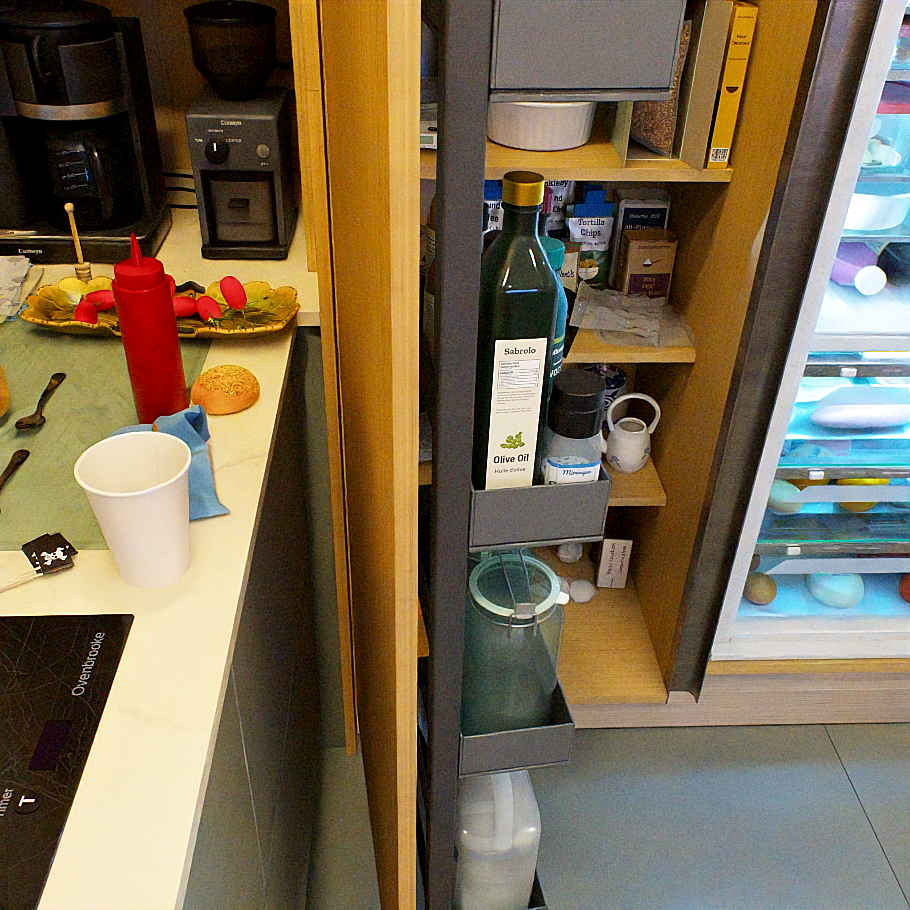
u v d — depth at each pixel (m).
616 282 1.724
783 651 1.716
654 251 1.642
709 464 1.498
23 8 1.196
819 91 1.162
